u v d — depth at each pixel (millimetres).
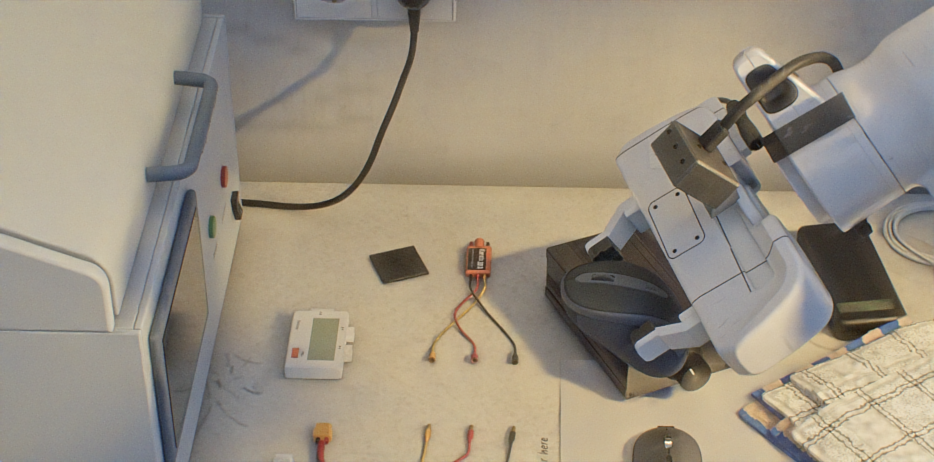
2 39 1524
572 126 1925
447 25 1861
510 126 1928
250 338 1757
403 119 1927
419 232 1884
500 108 1915
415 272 1828
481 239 1860
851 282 1783
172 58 1610
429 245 1867
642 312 1244
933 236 1877
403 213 1909
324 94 1913
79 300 1376
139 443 1457
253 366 1726
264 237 1878
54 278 1365
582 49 1872
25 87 1489
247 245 1868
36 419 1446
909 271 1833
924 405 1636
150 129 1525
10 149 1427
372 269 1838
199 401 1655
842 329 1743
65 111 1486
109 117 1501
